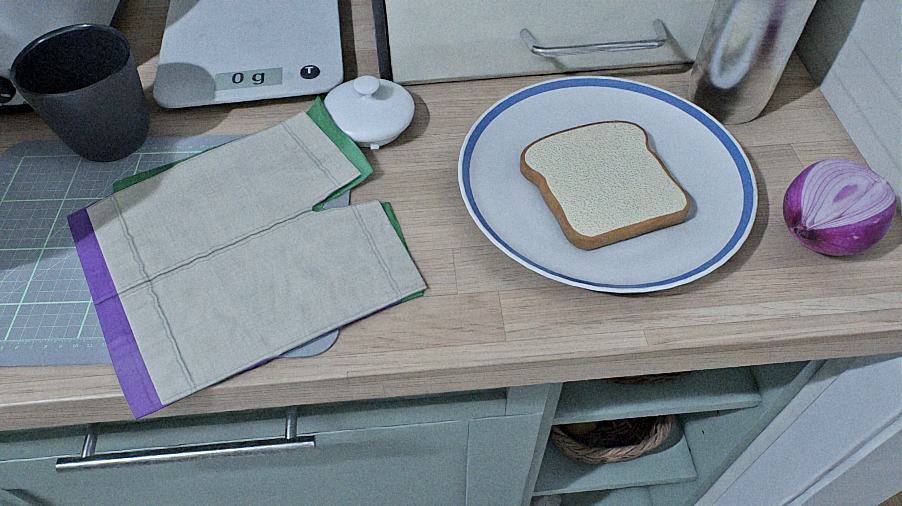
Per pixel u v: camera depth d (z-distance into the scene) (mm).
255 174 548
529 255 490
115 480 686
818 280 491
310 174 547
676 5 592
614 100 592
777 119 594
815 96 612
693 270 472
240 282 484
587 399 733
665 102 580
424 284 487
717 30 538
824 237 468
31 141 584
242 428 594
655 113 582
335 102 571
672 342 461
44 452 597
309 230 512
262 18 663
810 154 568
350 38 672
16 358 456
